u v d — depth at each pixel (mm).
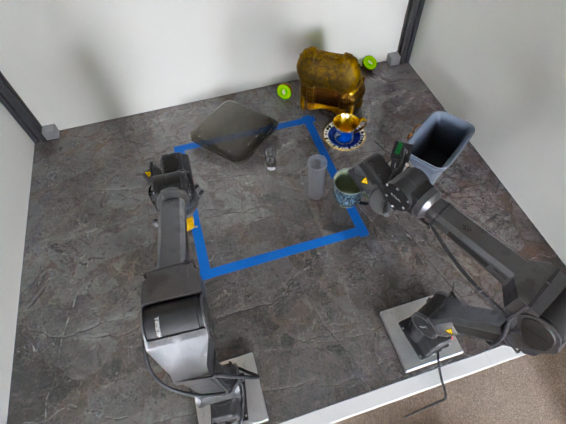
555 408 1595
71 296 991
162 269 544
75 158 1257
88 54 1153
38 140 1297
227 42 1254
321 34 1333
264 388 861
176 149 1270
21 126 1232
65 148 1283
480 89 1152
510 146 1093
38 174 1222
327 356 896
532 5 909
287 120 1336
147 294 520
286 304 968
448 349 884
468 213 1108
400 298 971
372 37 1405
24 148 1221
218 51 1270
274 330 932
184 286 525
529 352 590
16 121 1215
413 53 1453
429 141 1220
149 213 1130
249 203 1143
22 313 968
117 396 857
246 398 832
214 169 1219
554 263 1016
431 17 1292
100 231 1099
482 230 578
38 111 1251
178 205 649
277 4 1201
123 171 1222
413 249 1047
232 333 930
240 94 1417
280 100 1394
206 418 816
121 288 1001
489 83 1110
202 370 530
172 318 499
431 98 1384
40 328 946
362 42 1410
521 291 523
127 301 981
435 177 1085
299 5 1225
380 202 706
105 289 1000
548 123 950
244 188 1175
